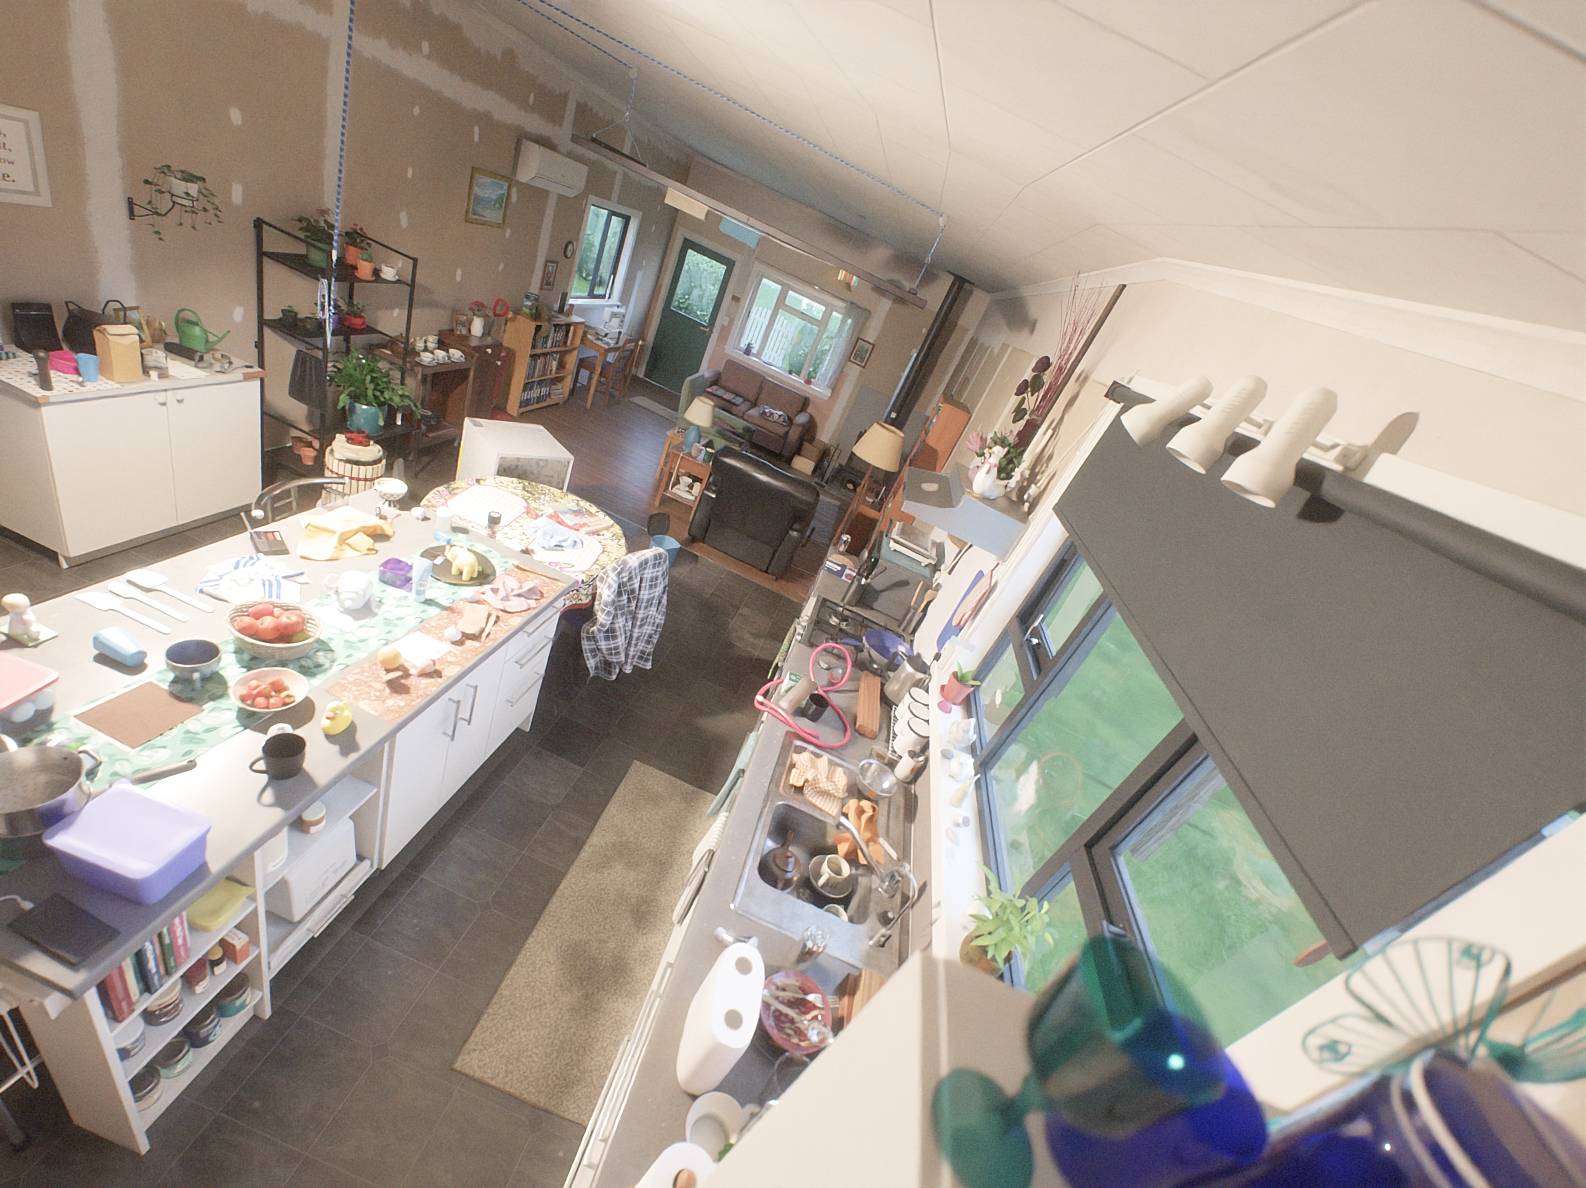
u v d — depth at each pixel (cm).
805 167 442.4
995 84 94.9
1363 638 84.2
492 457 350.3
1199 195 100.9
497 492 331.0
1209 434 120.8
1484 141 42.1
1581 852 54.6
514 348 583.6
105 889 117.5
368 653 190.2
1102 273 296.8
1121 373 227.4
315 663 179.3
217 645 162.1
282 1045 177.5
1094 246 258.1
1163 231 160.6
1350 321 116.4
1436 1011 36.4
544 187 515.2
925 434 554.5
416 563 211.2
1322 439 107.4
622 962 235.6
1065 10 55.5
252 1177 154.7
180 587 181.5
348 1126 169.5
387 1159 167.4
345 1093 174.8
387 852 211.5
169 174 260.7
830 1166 43.8
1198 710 108.4
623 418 740.3
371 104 355.7
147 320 292.4
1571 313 66.2
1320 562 97.4
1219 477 134.5
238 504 340.6
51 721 137.5
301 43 306.1
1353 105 46.5
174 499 304.5
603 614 296.5
